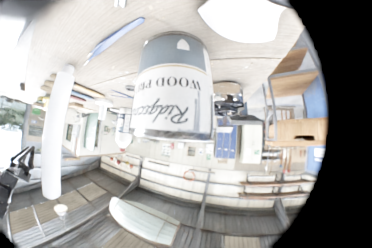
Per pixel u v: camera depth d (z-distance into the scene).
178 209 4.127
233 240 1.724
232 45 0.103
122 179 7.082
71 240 1.989
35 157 4.398
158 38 0.115
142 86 0.116
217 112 0.248
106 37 0.127
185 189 4.857
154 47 0.115
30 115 4.190
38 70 0.209
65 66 0.189
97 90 0.355
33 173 4.116
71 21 0.093
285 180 2.047
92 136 4.253
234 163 3.781
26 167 0.181
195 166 4.713
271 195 2.142
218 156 3.929
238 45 0.098
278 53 0.074
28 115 4.090
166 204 4.566
